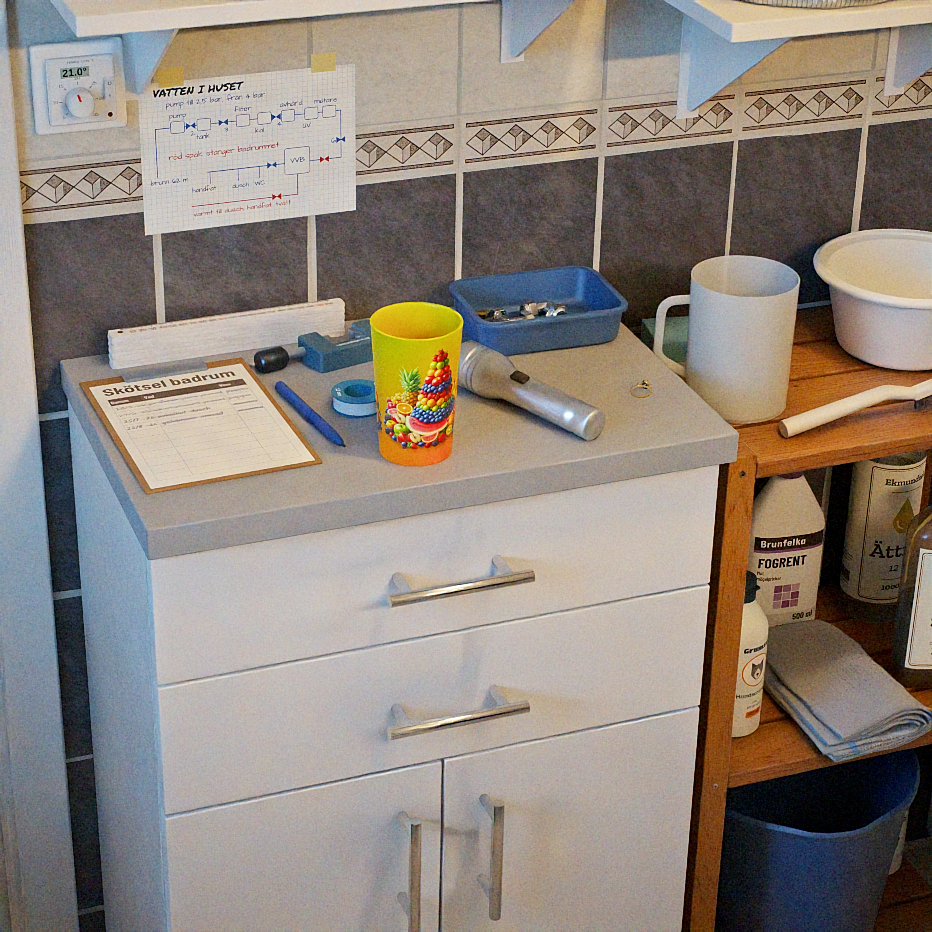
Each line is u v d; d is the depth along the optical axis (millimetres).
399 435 1939
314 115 2116
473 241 2240
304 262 2183
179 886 2050
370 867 2122
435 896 2168
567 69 2191
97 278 2112
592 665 2108
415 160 2176
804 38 2272
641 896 2268
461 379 2069
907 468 2435
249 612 1942
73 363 2126
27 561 2208
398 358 1900
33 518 2189
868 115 2343
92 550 2151
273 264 2172
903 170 2390
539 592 2047
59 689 2290
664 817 2230
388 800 2093
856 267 2364
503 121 2192
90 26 1802
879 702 2316
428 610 2010
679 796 2225
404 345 1891
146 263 2123
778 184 2341
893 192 2398
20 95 2006
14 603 2224
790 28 1969
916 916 2650
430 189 2196
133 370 2115
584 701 2125
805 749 2310
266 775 2029
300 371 2119
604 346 2182
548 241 2271
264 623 1953
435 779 2102
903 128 2365
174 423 2010
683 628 2128
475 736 2096
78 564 2244
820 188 2362
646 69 2223
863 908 2487
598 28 2183
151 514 1869
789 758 2296
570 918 2247
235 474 1928
